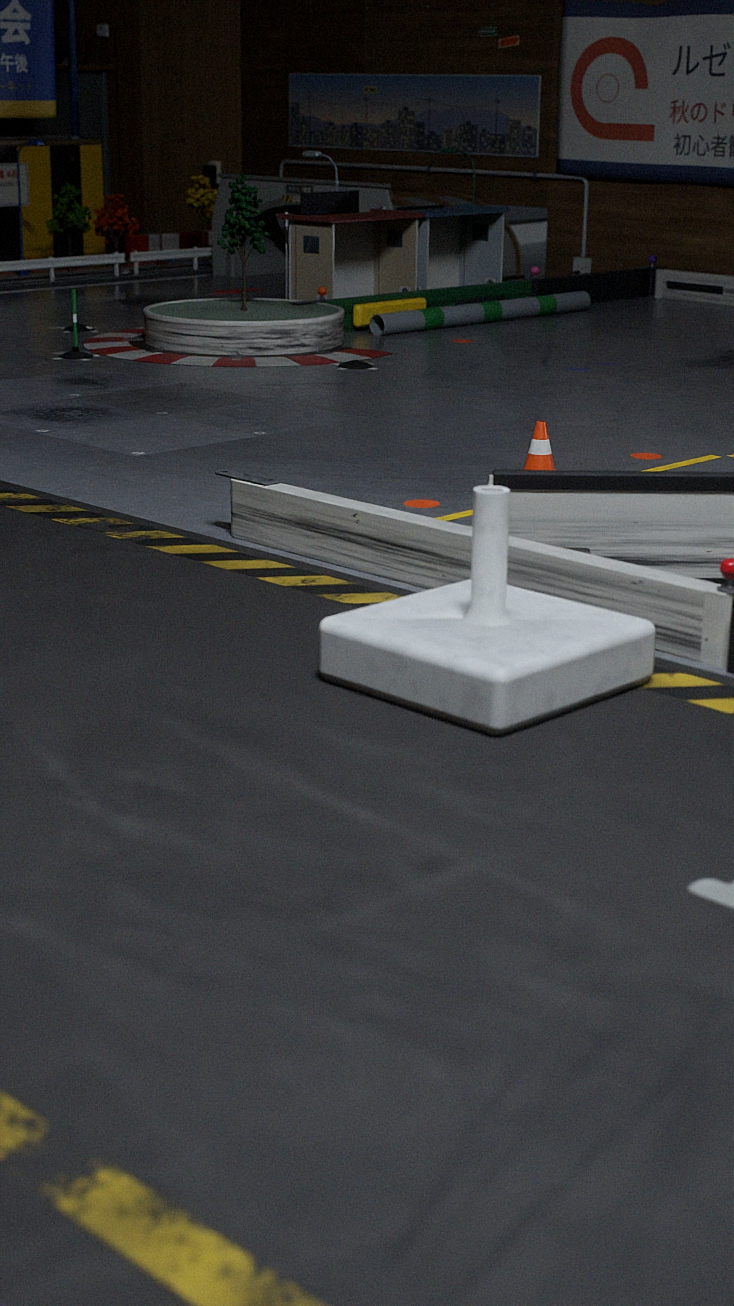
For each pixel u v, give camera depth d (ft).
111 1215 3.573
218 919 4.845
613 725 6.357
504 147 20.810
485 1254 3.470
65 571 8.261
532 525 8.077
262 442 11.283
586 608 6.886
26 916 4.849
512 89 20.558
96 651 7.108
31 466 10.497
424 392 13.194
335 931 4.785
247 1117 3.920
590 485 8.013
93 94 25.376
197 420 11.994
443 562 7.937
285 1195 3.647
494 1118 3.928
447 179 21.535
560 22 19.928
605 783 5.826
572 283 18.502
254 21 23.269
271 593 7.947
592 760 6.024
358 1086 4.047
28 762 5.943
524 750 6.107
